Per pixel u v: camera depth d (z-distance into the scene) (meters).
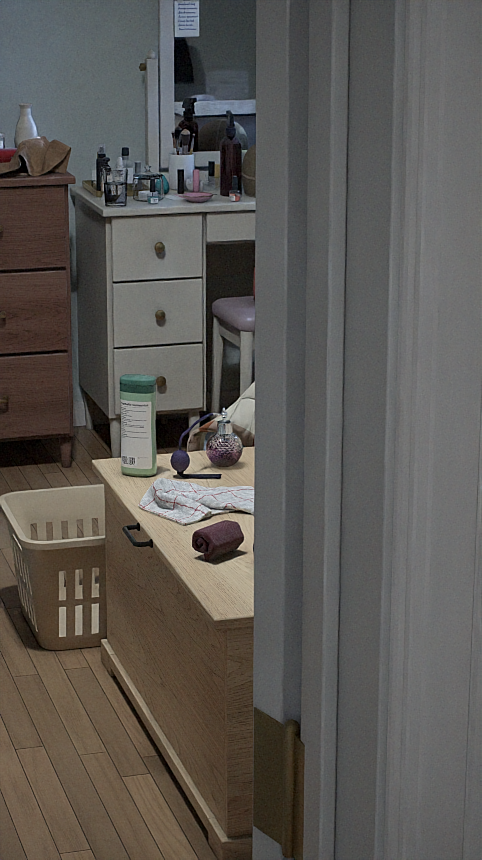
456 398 1.026
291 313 1.176
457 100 0.980
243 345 5.381
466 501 1.043
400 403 1.022
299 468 1.209
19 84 5.554
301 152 1.152
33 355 5.295
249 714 3.142
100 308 5.445
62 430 5.377
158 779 3.516
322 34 1.046
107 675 3.990
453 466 1.037
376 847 1.101
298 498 1.214
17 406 5.319
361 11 1.015
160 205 5.313
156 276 5.356
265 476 1.221
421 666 1.067
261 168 1.171
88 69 5.601
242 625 3.080
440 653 1.066
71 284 5.764
